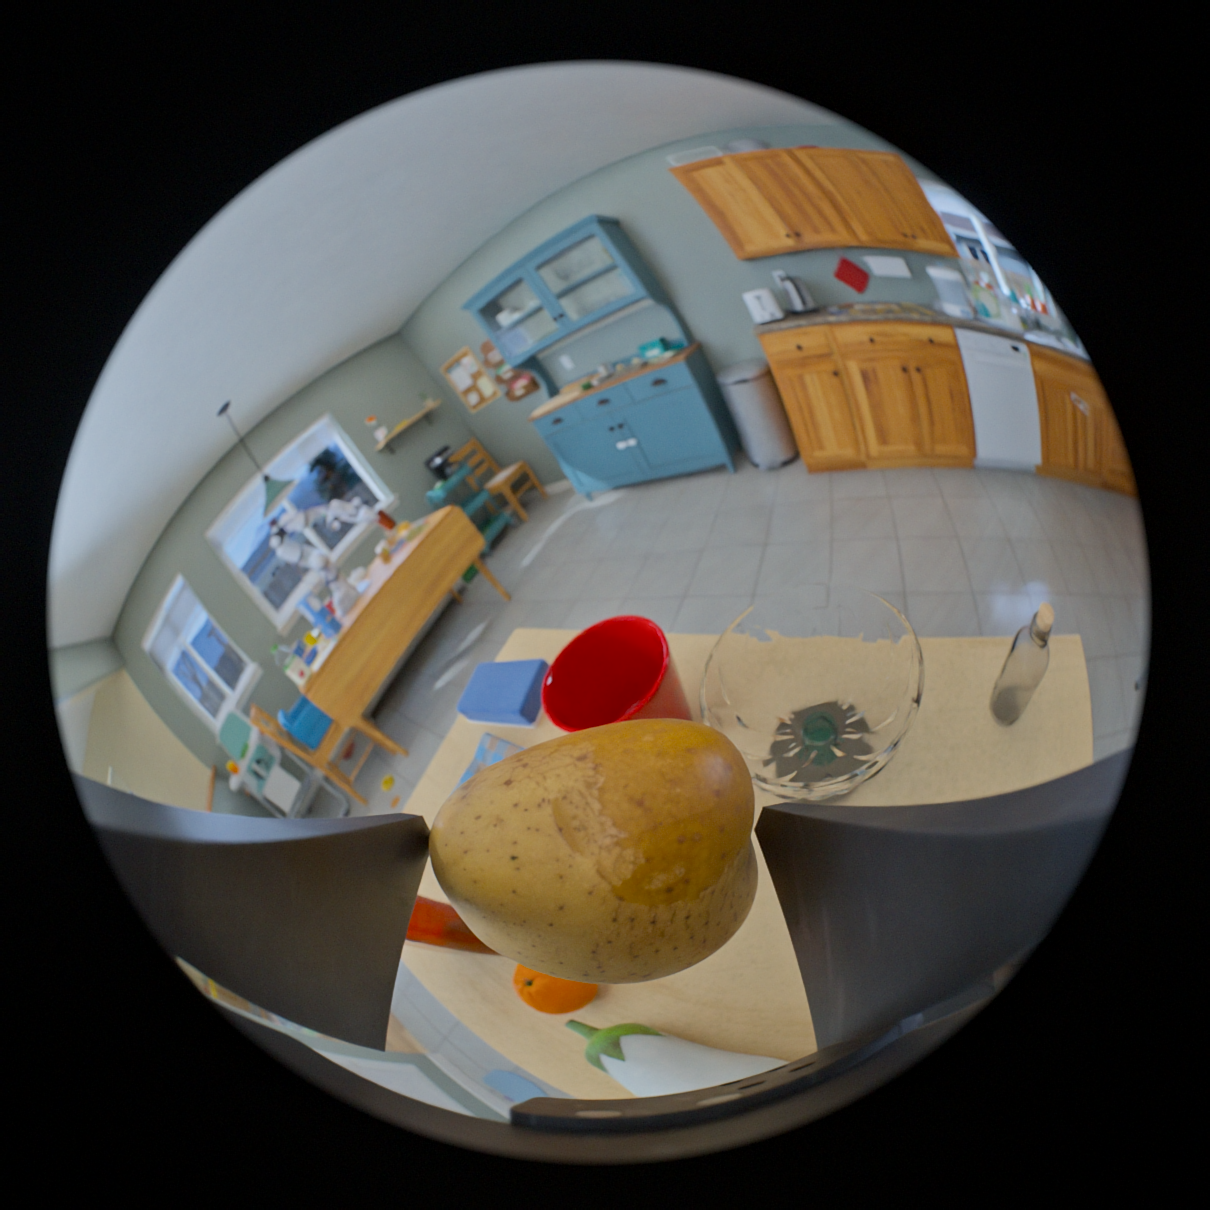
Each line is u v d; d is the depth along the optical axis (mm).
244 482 1871
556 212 1461
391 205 641
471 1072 422
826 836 52
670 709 250
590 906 57
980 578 934
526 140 493
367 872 51
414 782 1816
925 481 1397
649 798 67
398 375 2852
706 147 649
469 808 74
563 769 77
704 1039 105
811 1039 66
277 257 418
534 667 404
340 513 1756
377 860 56
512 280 1803
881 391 1258
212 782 1342
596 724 309
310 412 2243
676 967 57
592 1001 160
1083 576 422
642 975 56
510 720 389
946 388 980
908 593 1137
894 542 1316
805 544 1607
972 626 873
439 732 2013
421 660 2737
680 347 2014
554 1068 105
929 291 809
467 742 421
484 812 72
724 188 847
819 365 1349
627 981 57
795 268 1298
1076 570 475
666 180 1038
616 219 1415
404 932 54
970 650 191
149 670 1120
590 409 2386
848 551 1439
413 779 1838
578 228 1361
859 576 1327
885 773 187
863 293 1177
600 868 60
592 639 304
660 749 76
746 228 1052
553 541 2937
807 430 1665
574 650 303
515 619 2421
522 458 3601
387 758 2095
